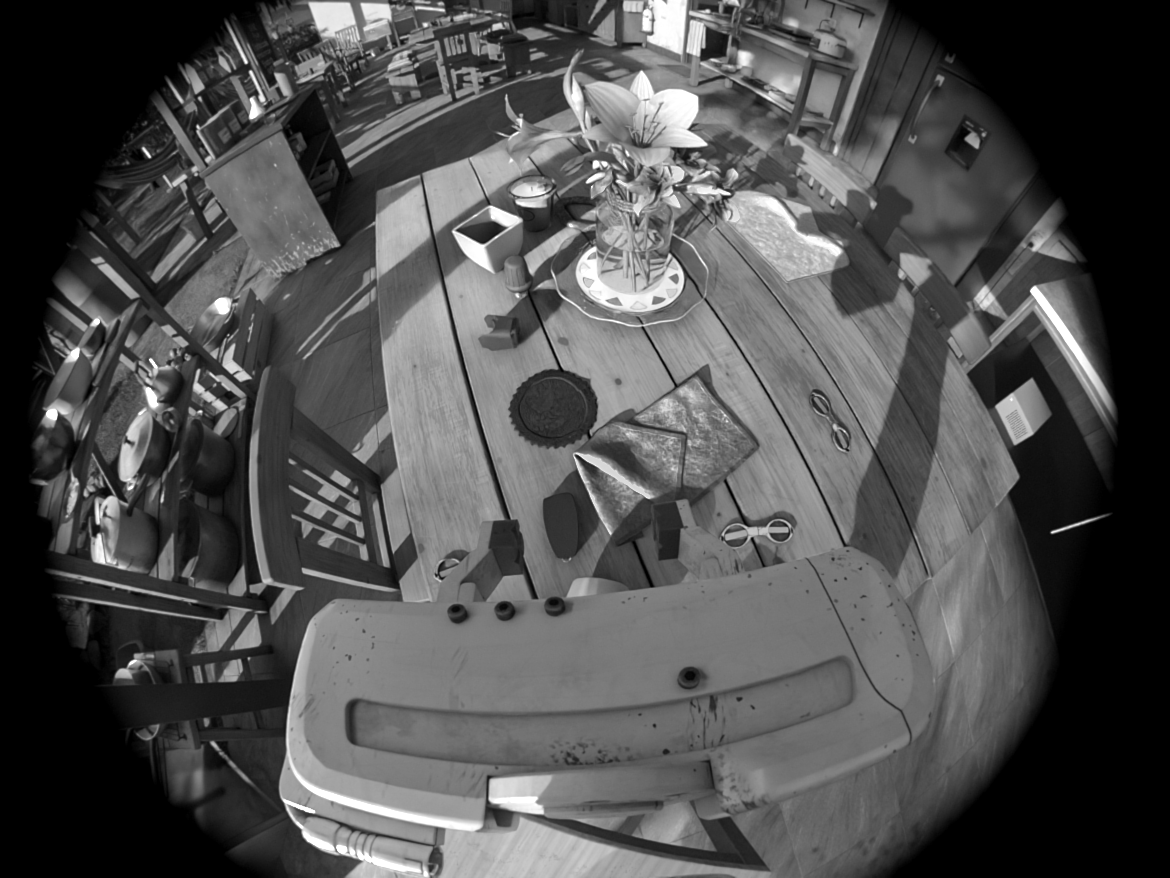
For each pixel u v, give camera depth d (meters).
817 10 1.505
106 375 0.618
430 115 2.782
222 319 1.447
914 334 0.598
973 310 1.631
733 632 0.099
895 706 0.061
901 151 1.257
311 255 1.884
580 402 0.562
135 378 1.753
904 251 0.647
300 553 0.490
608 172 0.457
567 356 0.595
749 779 0.059
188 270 2.218
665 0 2.819
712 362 0.582
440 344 0.617
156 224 3.120
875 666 0.077
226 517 1.191
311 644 0.105
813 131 2.407
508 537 0.155
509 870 0.294
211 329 1.428
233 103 1.088
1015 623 0.906
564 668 0.098
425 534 0.496
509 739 0.084
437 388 0.584
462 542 0.491
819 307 0.622
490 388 0.579
